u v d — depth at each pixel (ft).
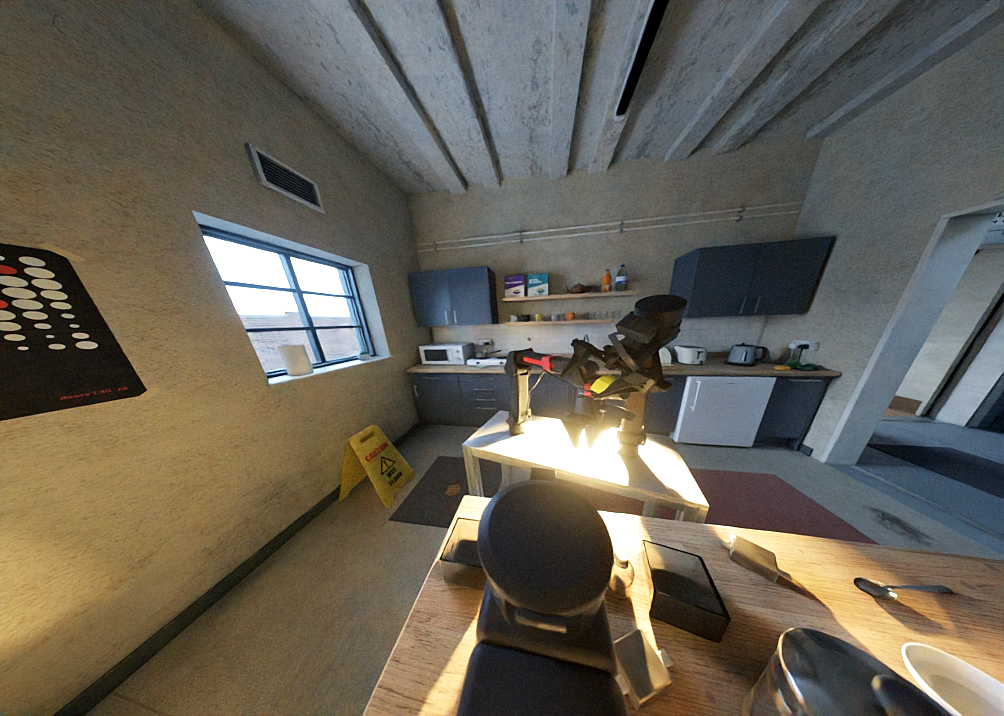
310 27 2.976
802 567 1.165
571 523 0.639
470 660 0.573
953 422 6.490
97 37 2.126
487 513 0.688
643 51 3.100
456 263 7.326
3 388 1.747
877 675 0.511
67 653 1.977
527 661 0.564
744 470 4.891
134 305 2.310
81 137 2.050
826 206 4.961
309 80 3.611
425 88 3.797
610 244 6.387
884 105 4.107
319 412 4.191
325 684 2.159
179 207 2.598
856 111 4.343
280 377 3.830
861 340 4.424
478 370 6.202
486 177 5.929
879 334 4.185
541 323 6.786
